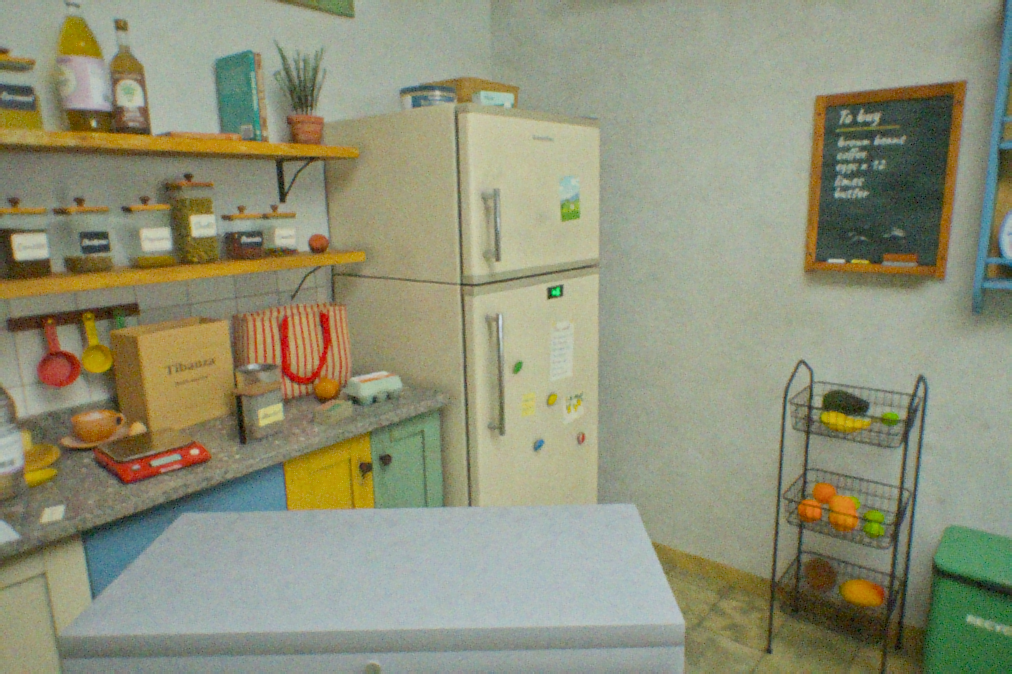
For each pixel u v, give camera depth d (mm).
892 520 2139
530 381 2268
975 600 1803
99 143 1595
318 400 2068
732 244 2421
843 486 2321
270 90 2171
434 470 2154
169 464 1534
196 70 1985
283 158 2128
